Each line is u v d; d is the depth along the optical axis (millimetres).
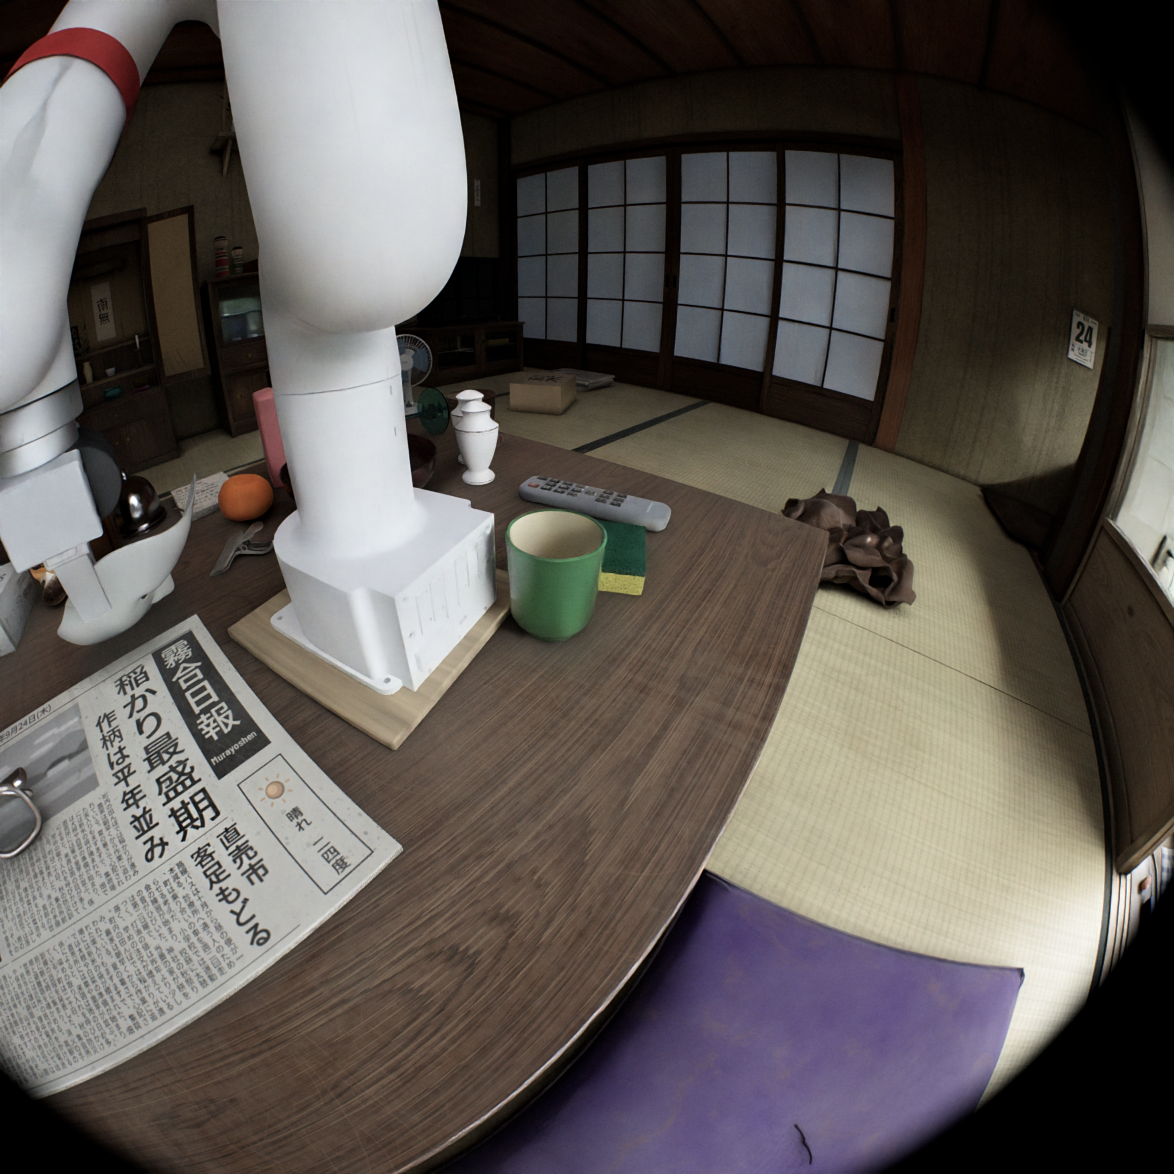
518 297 3260
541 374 2312
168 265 1353
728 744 220
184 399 1975
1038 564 809
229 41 64
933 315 1344
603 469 592
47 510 147
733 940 275
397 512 267
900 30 534
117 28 59
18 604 267
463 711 253
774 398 2188
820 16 724
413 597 236
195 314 1509
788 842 392
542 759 222
